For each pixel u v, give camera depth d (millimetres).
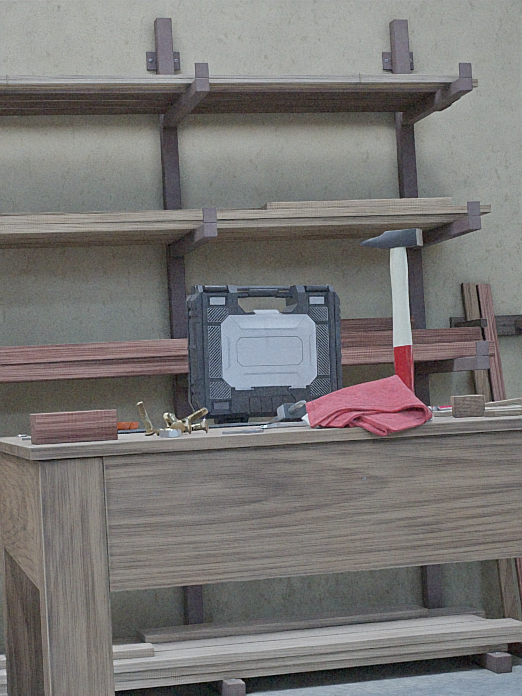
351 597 4944
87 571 2068
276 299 4931
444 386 5055
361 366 4989
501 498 2218
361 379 4987
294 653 4318
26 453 2098
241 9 4949
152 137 4858
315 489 2151
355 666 4643
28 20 4780
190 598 4760
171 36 4831
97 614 2069
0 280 4721
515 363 5120
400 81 4509
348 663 4365
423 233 4845
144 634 4553
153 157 4855
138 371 4397
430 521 2190
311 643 4368
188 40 4901
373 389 2237
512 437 2226
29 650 2896
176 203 4809
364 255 5010
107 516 2078
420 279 4994
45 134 4776
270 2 4974
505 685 4218
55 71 4793
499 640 4469
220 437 2109
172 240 4677
